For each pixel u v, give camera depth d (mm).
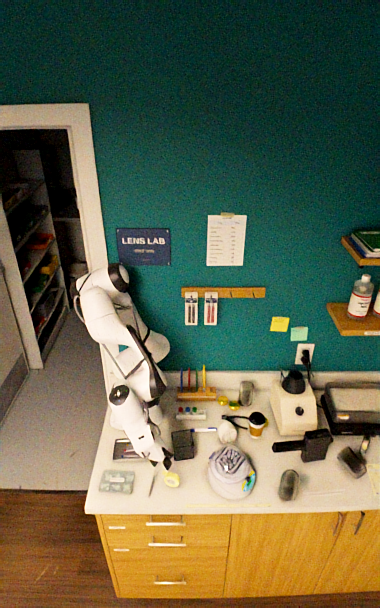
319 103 1259
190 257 1534
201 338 1742
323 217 1457
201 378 1836
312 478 1487
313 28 1147
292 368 1838
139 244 1496
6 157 3157
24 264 3163
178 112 1269
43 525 2237
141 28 1145
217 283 1596
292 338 1743
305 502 1406
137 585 1764
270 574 1719
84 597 1918
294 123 1290
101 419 2909
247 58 1191
